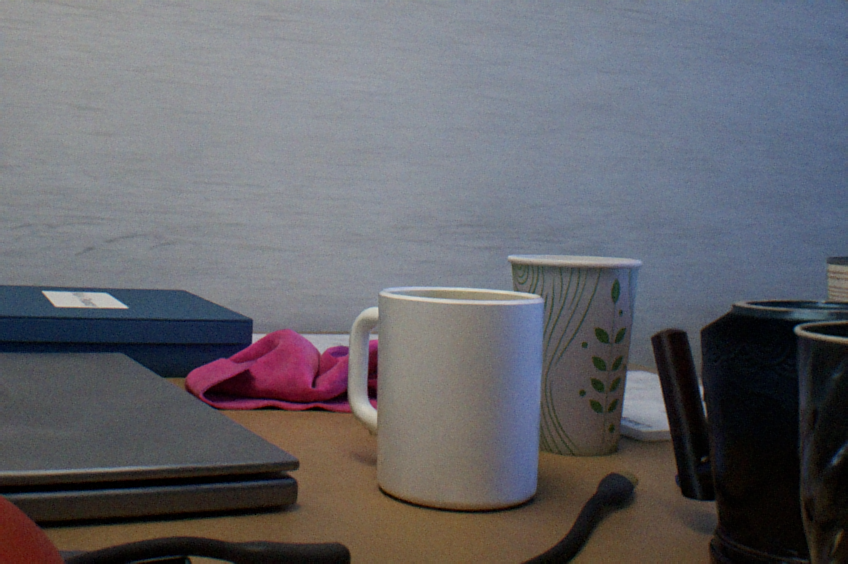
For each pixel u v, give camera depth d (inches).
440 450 17.75
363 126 46.19
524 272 23.19
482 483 17.57
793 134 55.36
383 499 18.24
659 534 16.35
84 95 42.00
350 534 16.13
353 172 45.64
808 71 56.56
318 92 45.70
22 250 40.05
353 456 21.45
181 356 30.48
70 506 15.80
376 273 45.19
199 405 21.72
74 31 42.31
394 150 46.53
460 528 16.61
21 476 15.60
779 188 54.35
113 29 42.91
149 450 17.51
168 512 16.44
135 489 16.31
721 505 14.68
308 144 45.11
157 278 41.75
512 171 48.54
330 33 46.41
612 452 22.25
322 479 19.49
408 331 18.49
